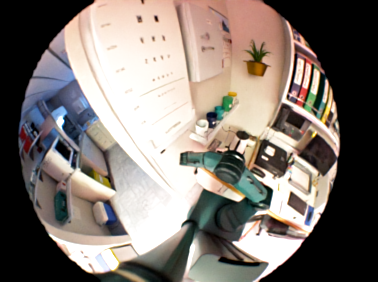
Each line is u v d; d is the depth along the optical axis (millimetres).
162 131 345
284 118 486
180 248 74
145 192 1410
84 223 616
